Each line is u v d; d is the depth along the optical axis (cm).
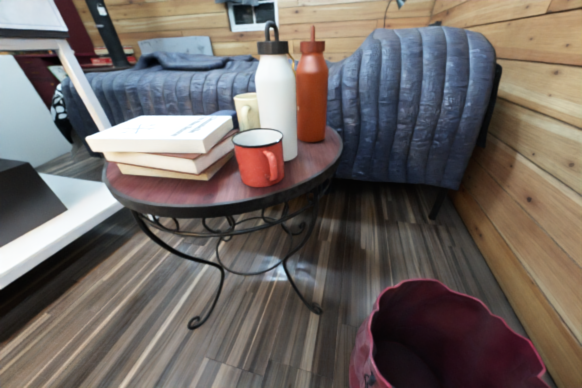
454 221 107.9
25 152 165.9
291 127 41.0
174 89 93.8
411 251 93.0
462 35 72.5
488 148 94.7
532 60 76.6
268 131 38.5
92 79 104.8
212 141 37.0
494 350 40.4
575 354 52.2
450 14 156.1
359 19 215.2
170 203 33.4
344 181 142.3
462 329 46.5
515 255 73.7
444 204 119.4
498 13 99.5
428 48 72.4
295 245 97.5
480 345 43.2
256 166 33.9
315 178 39.3
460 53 70.7
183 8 248.4
